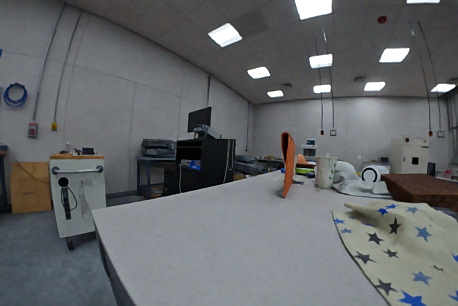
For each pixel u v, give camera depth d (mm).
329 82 3822
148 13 1940
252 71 4085
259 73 4098
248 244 149
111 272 146
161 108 3202
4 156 1053
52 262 727
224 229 183
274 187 447
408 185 220
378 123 3768
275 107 6363
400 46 1514
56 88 1548
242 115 6212
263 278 99
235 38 2735
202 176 1735
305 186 470
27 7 809
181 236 159
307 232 169
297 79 4087
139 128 2839
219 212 239
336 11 1494
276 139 6393
